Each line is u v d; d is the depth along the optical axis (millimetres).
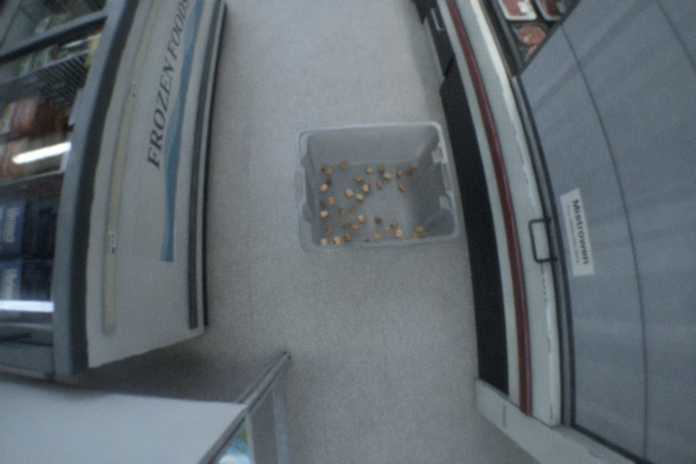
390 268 1400
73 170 590
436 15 1393
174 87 1062
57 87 1037
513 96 910
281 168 1494
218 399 1287
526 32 1004
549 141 765
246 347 1335
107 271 672
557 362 746
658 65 390
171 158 1057
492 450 1224
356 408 1281
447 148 1512
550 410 723
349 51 1632
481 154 1135
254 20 1694
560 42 637
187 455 391
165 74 986
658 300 445
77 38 1041
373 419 1270
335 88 1581
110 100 696
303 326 1354
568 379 705
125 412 525
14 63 941
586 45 557
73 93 1112
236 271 1401
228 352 1330
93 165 638
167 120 1020
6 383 559
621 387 516
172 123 1060
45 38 701
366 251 1416
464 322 1350
